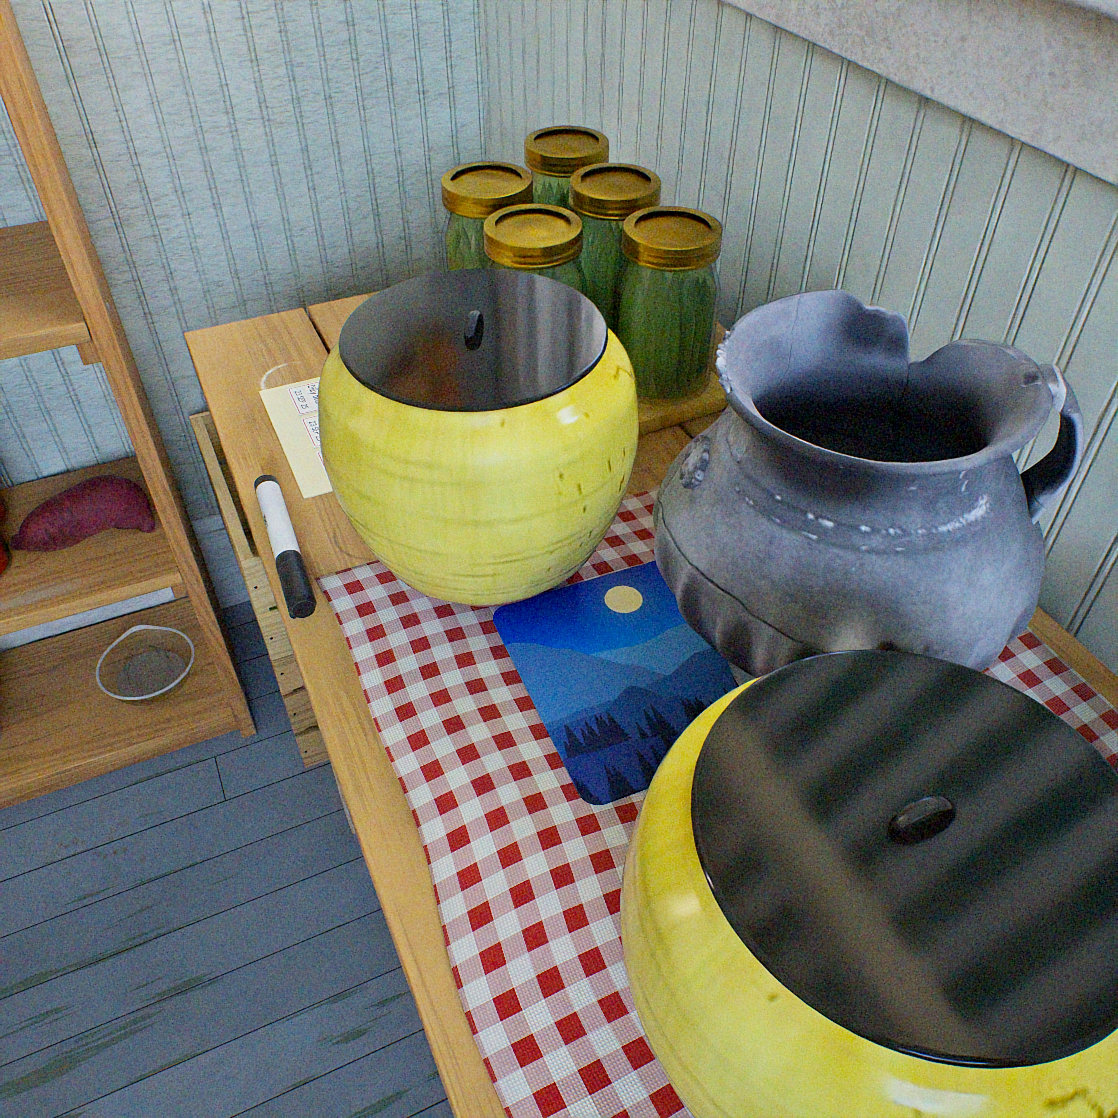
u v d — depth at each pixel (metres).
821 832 0.304
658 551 0.500
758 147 0.792
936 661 0.355
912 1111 0.262
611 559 0.653
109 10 1.069
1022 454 0.632
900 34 0.602
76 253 0.930
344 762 0.537
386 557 0.545
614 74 0.971
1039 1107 0.261
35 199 1.155
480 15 1.237
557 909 0.474
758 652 0.453
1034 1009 0.265
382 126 1.273
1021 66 0.532
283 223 1.298
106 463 1.376
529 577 0.543
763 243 0.825
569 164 0.794
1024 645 0.598
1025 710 0.339
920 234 0.658
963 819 0.307
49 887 1.285
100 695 1.441
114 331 1.006
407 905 0.477
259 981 1.195
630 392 0.529
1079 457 0.442
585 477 0.508
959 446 0.528
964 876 0.293
